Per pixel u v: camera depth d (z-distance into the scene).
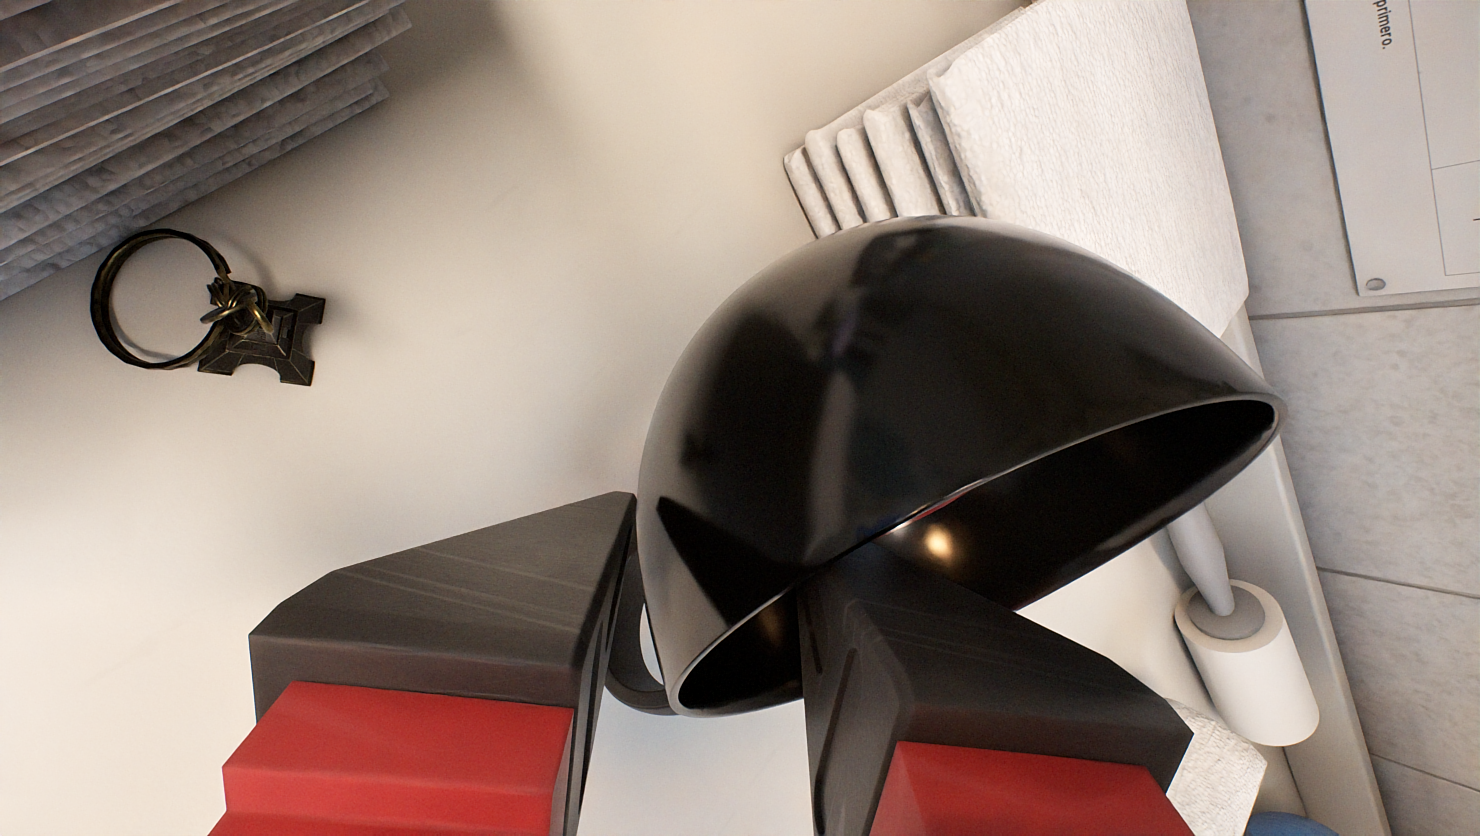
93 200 0.123
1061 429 0.080
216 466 0.154
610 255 0.208
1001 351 0.087
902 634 0.068
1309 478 0.417
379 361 0.172
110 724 0.145
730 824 0.238
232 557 0.156
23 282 0.134
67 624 0.140
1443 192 0.293
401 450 0.175
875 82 0.272
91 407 0.142
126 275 0.144
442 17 0.179
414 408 0.177
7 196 0.100
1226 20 0.308
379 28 0.142
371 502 0.172
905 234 0.110
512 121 0.190
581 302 0.203
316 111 0.157
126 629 0.146
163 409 0.148
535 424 0.196
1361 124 0.297
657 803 0.221
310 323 0.160
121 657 0.145
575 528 0.089
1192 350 0.091
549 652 0.055
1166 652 0.429
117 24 0.075
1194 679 0.452
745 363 0.103
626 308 0.211
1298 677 0.409
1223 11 0.307
